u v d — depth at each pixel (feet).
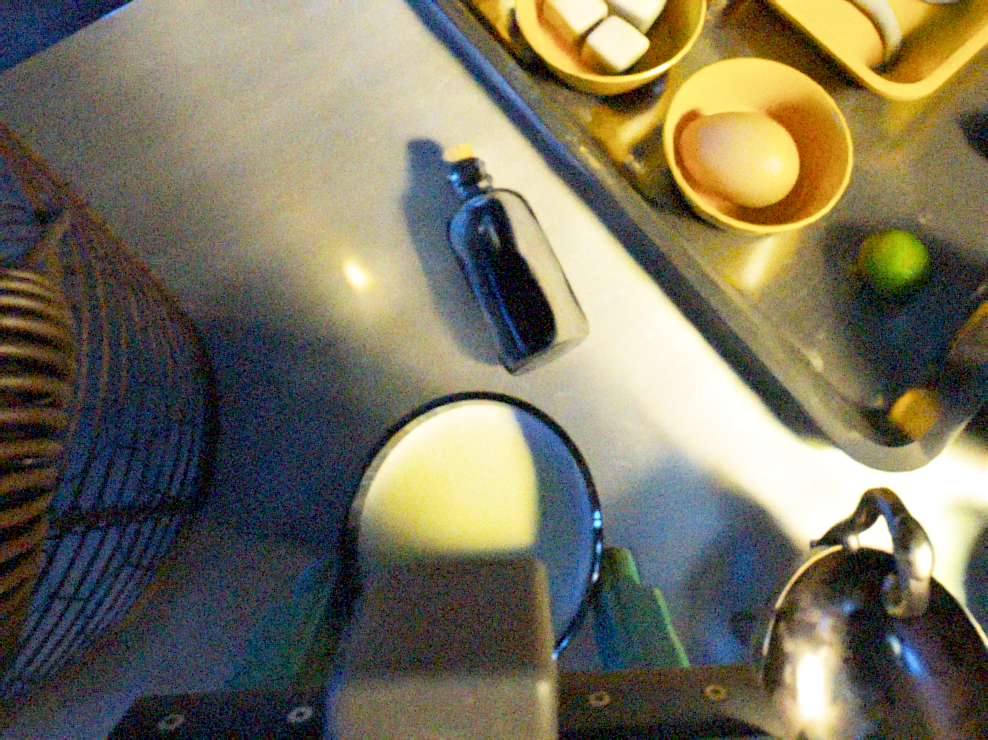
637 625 0.584
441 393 1.066
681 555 0.979
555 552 0.710
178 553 0.962
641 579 0.966
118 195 1.194
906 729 0.847
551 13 1.298
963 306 1.139
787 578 0.815
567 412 1.058
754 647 0.802
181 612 0.937
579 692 0.442
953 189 1.230
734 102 1.266
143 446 1.016
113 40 1.331
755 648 0.798
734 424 1.056
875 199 1.218
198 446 1.026
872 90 1.192
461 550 0.709
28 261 0.520
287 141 1.246
